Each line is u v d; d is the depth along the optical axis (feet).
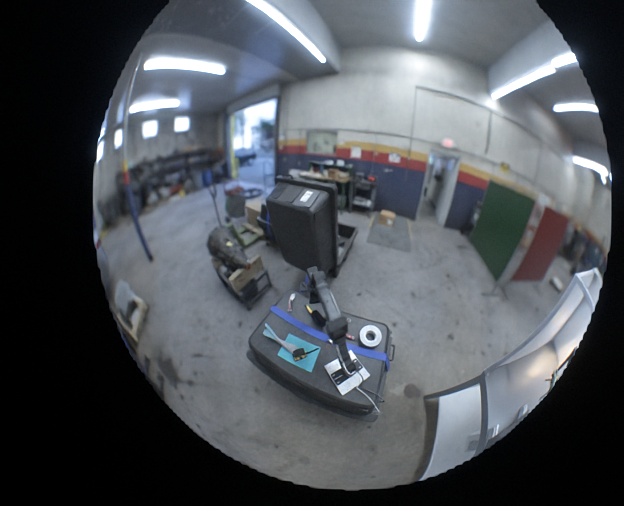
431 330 4.080
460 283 6.211
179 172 12.481
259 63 7.582
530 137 6.381
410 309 5.132
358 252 8.656
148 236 3.730
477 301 4.868
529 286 4.319
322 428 1.113
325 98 12.353
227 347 2.368
